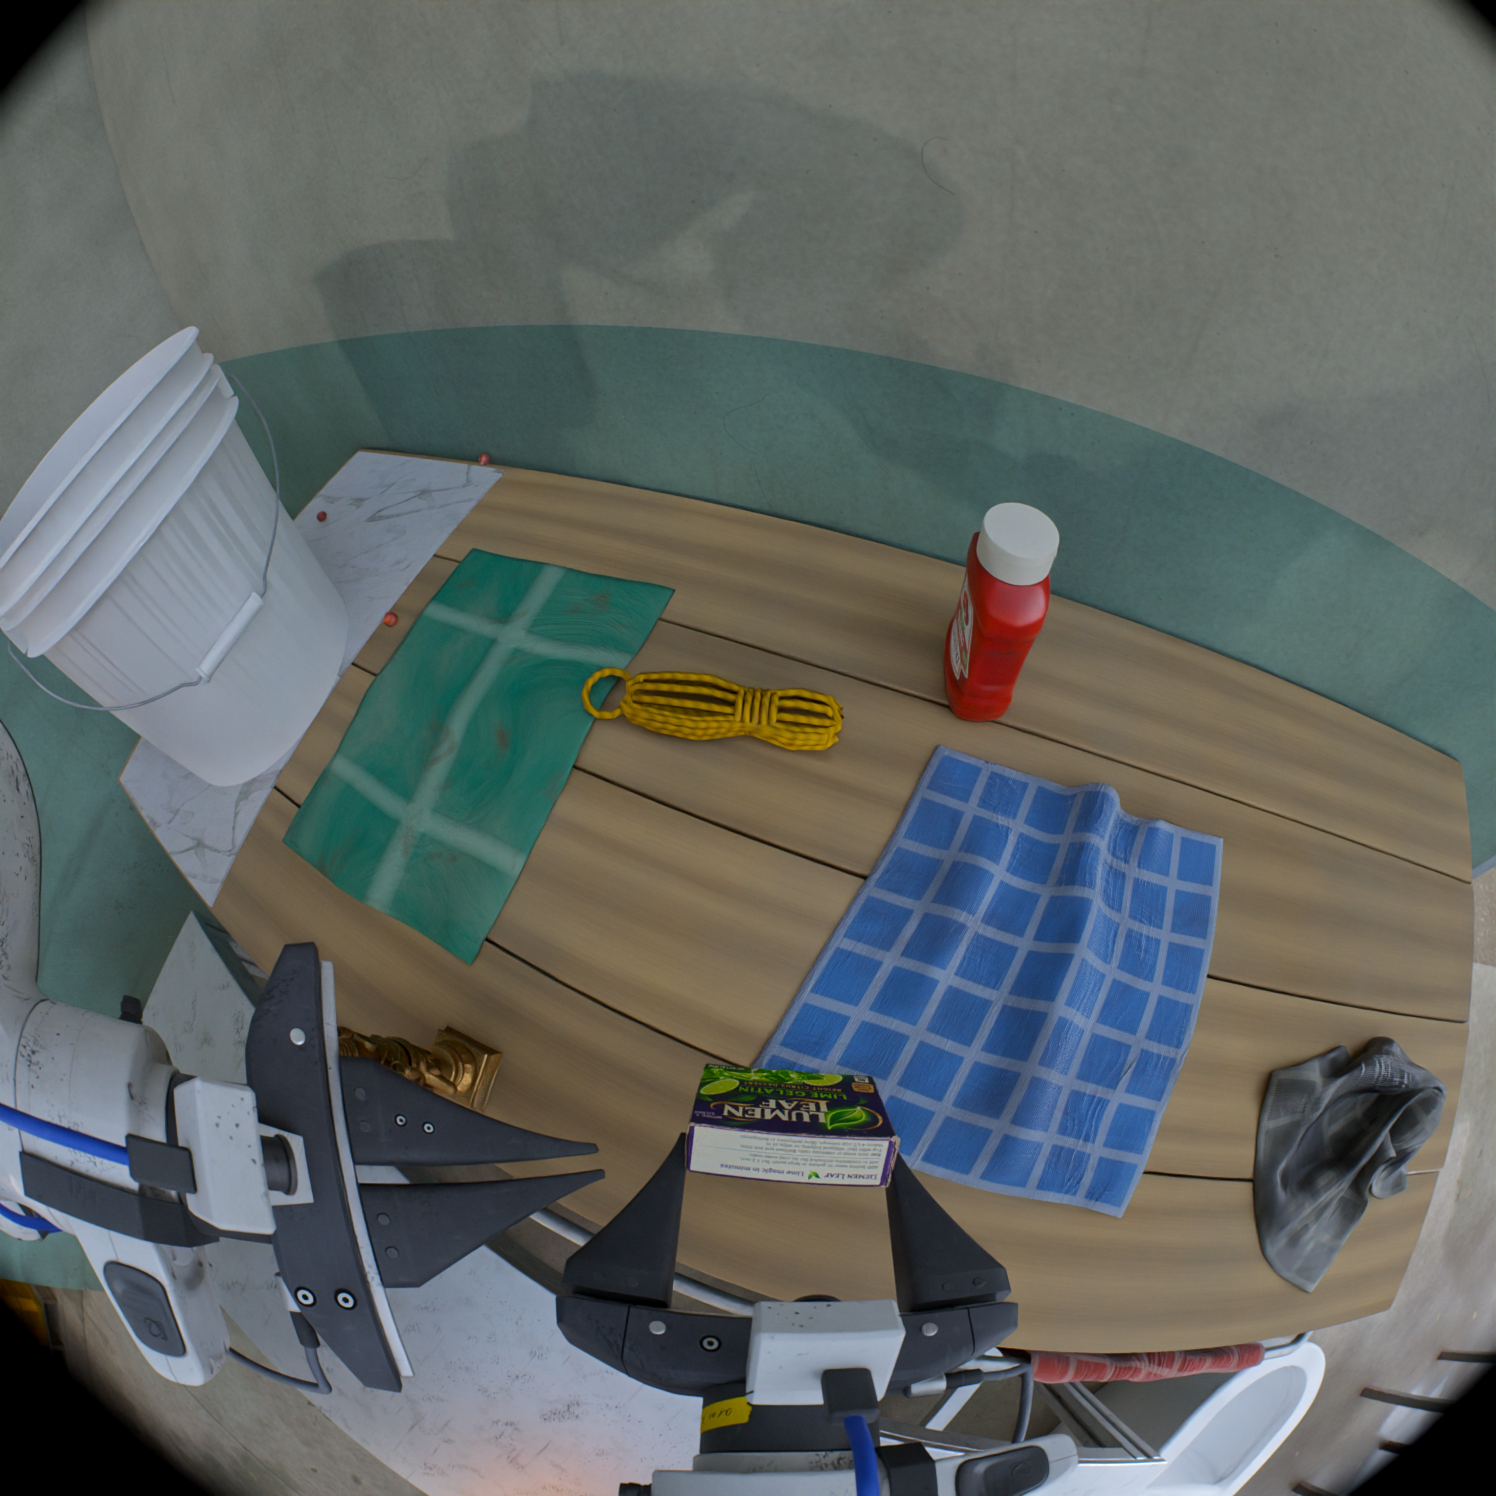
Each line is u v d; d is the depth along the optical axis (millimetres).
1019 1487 59
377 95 299
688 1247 296
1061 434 423
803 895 422
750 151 322
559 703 504
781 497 598
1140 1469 165
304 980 161
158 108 237
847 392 472
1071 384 386
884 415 478
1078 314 340
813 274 394
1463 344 177
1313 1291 186
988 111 247
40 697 571
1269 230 221
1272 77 136
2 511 407
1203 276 272
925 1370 120
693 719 466
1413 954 325
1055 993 356
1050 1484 57
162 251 489
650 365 516
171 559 317
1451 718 391
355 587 606
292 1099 131
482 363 574
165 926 915
